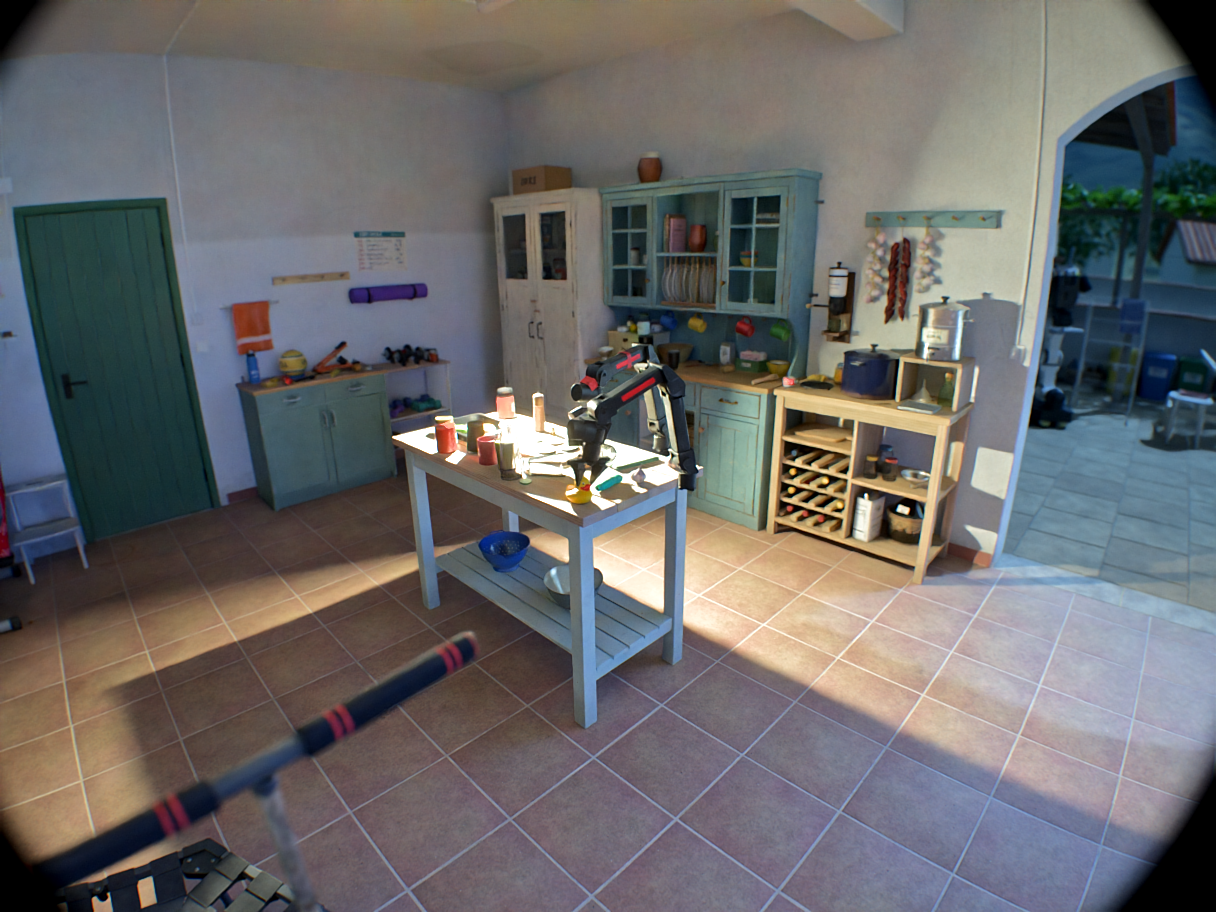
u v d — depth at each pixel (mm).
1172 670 2217
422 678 811
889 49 2910
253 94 3751
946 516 3208
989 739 2012
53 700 2217
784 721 2177
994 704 2176
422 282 4912
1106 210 6785
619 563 3324
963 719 2118
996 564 3173
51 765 1885
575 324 4309
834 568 3216
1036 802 1731
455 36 3587
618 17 3360
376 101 4332
